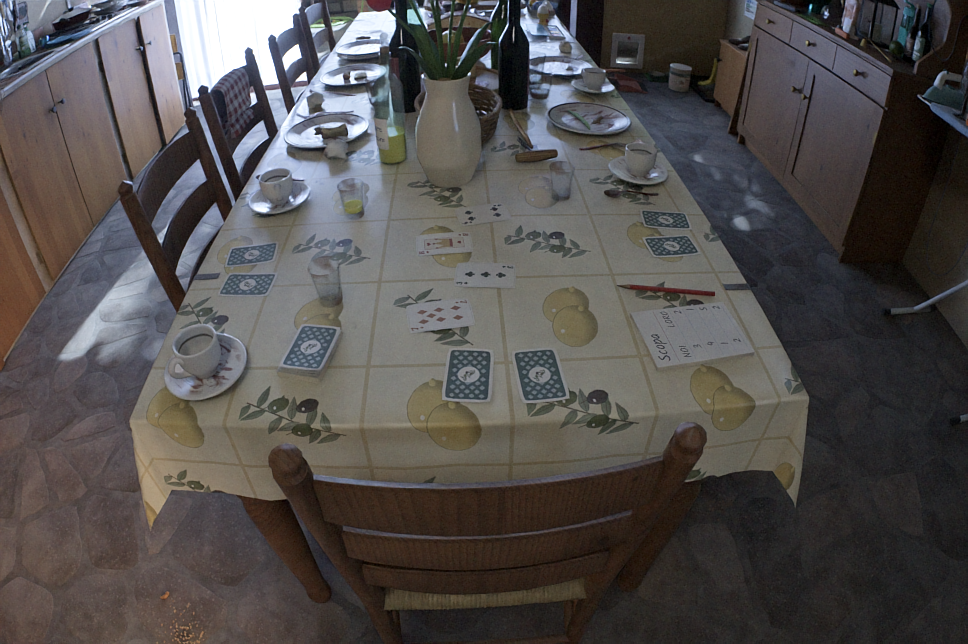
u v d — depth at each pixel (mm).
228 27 3519
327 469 690
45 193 2014
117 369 1743
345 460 680
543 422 647
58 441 1485
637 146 1082
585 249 900
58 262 2138
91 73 2276
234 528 1317
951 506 1214
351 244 920
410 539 539
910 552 1137
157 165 962
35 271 1962
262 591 1187
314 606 1167
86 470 1411
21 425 1517
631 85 3770
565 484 451
